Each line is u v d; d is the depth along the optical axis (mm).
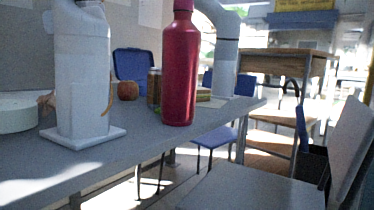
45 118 551
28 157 351
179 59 511
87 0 869
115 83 1247
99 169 336
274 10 10175
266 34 10339
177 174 1827
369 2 4540
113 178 1479
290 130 3187
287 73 1600
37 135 441
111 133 442
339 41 8949
